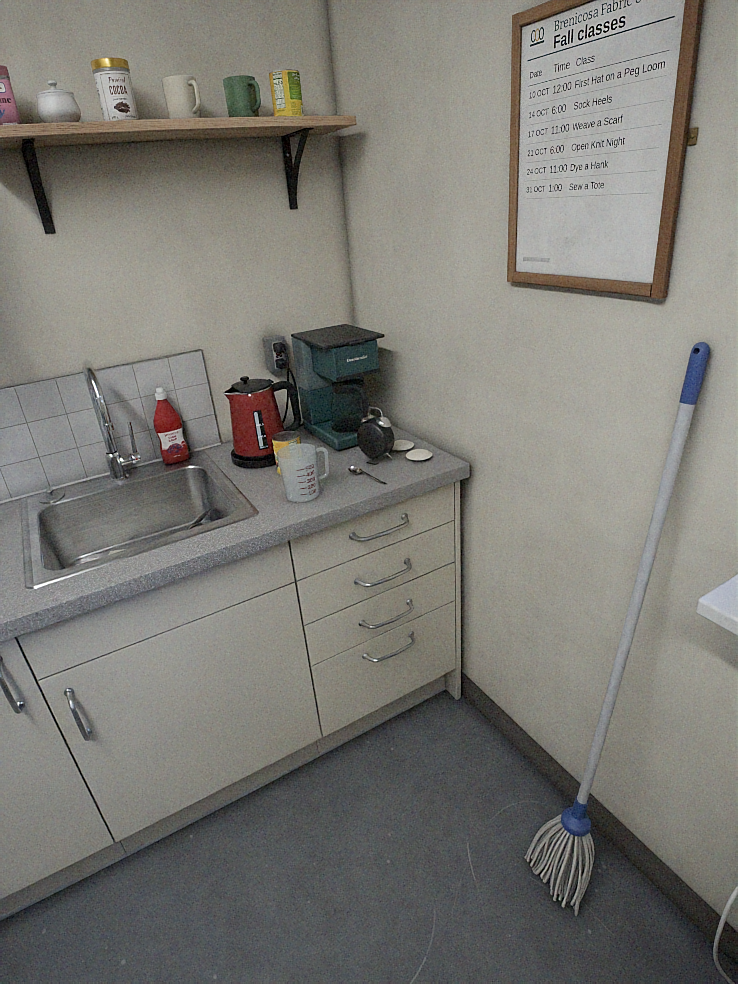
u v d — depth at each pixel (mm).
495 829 1557
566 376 1184
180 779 1477
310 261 1750
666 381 990
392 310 1681
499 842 1524
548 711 1587
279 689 1538
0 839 1271
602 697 1374
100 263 1469
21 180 1321
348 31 1466
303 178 1649
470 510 1635
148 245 1510
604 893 1386
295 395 1668
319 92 1584
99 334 1528
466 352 1443
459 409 1540
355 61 1479
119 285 1510
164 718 1382
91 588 1147
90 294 1483
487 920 1356
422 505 1560
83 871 1505
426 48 1245
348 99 1557
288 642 1495
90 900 1459
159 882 1492
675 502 1045
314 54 1541
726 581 906
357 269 1785
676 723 1193
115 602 1210
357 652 1639
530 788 1658
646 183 903
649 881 1401
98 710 1282
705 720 1124
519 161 1108
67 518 1538
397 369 1754
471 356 1431
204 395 1726
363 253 1727
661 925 1311
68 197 1381
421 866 1484
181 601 1290
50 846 1346
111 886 1489
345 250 1794
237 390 1571
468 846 1522
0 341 1418
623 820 1436
